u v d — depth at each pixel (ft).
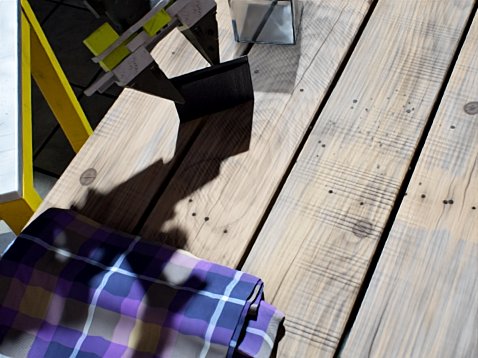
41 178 5.917
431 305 2.048
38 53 3.282
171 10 2.269
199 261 2.165
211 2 2.320
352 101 2.548
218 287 2.063
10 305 2.105
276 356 2.010
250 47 2.826
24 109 2.699
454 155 2.353
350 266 2.153
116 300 2.046
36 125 6.283
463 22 2.722
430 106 2.491
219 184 2.396
